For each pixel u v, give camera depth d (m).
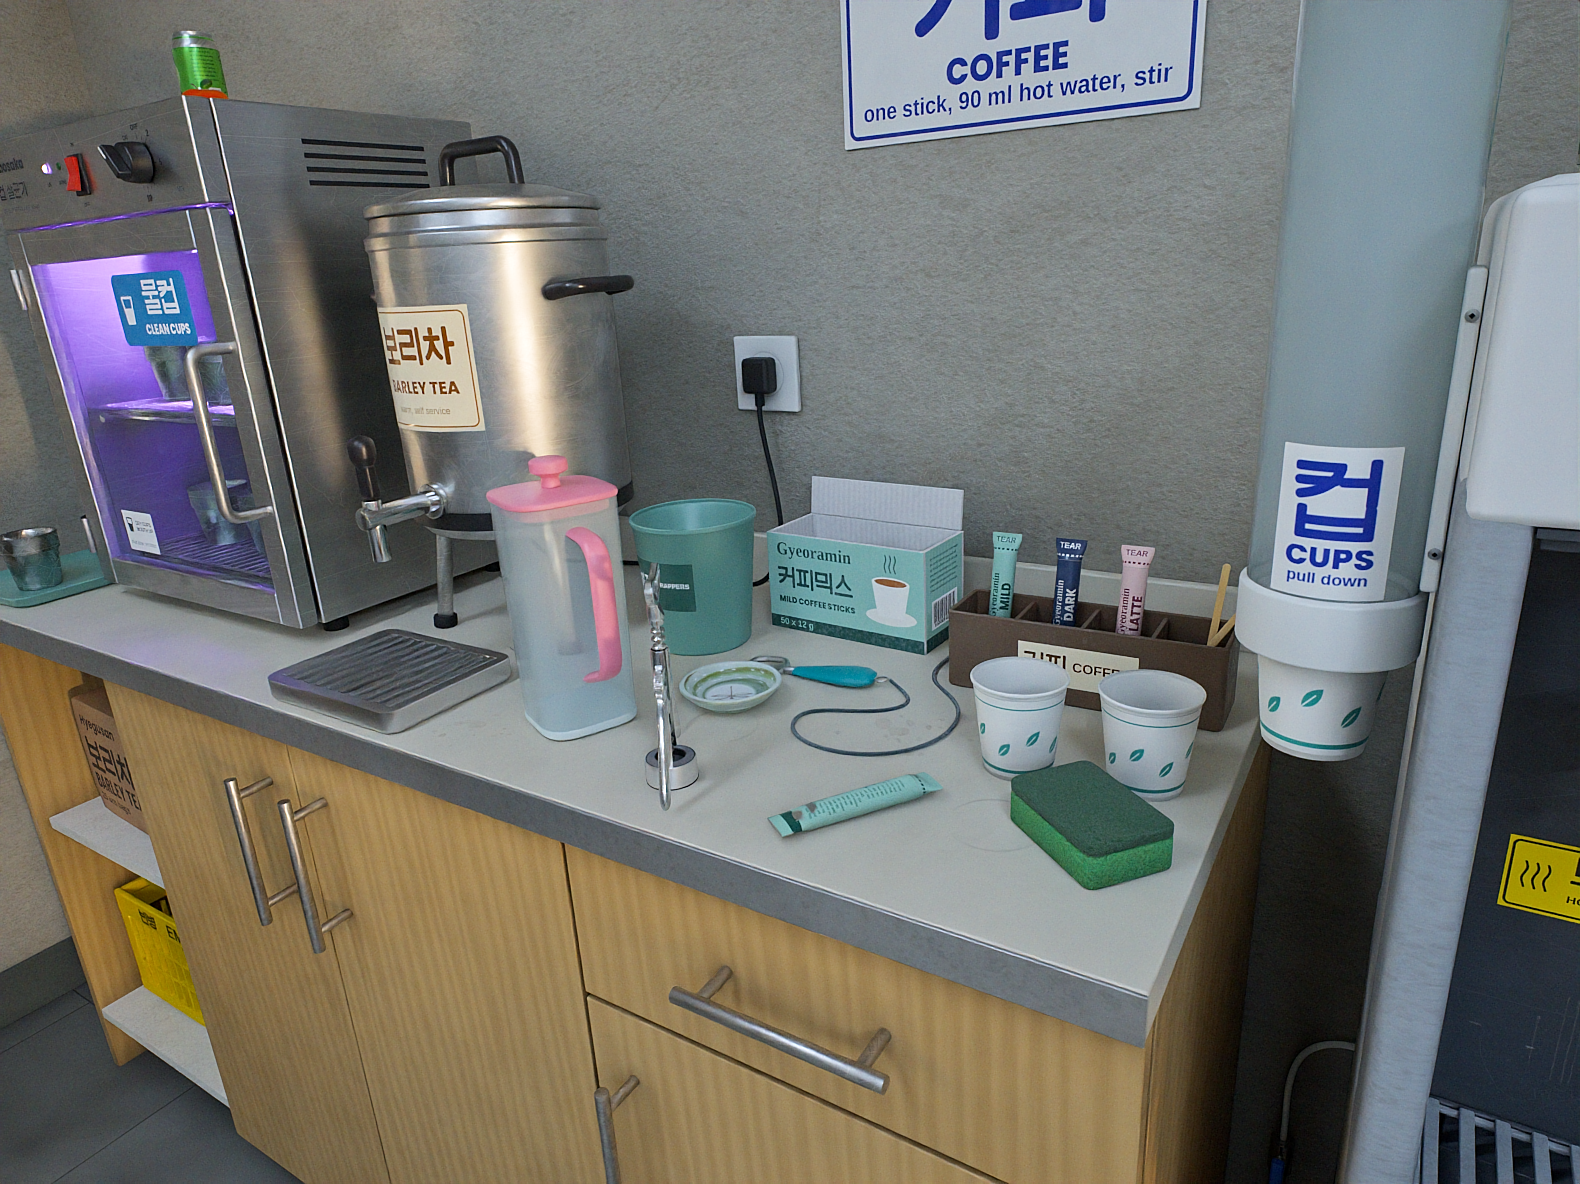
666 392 1.305
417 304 0.968
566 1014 0.907
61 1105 1.693
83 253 1.148
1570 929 0.573
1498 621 0.438
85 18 1.751
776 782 0.798
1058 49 0.931
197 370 1.019
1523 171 0.782
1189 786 0.757
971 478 1.110
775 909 0.688
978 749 0.831
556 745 0.881
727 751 0.853
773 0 1.069
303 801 1.057
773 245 1.156
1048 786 0.703
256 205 1.034
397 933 1.032
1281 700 0.562
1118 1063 0.599
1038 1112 0.644
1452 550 0.443
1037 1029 0.624
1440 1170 0.624
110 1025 1.747
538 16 1.237
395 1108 1.160
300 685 0.980
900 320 1.099
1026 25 0.940
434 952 1.002
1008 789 0.768
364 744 0.915
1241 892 0.931
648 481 1.367
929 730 0.869
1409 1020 0.510
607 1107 0.840
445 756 0.873
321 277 1.103
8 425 1.776
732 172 1.157
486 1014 0.984
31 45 1.735
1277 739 0.573
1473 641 0.445
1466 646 0.447
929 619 1.024
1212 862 0.710
